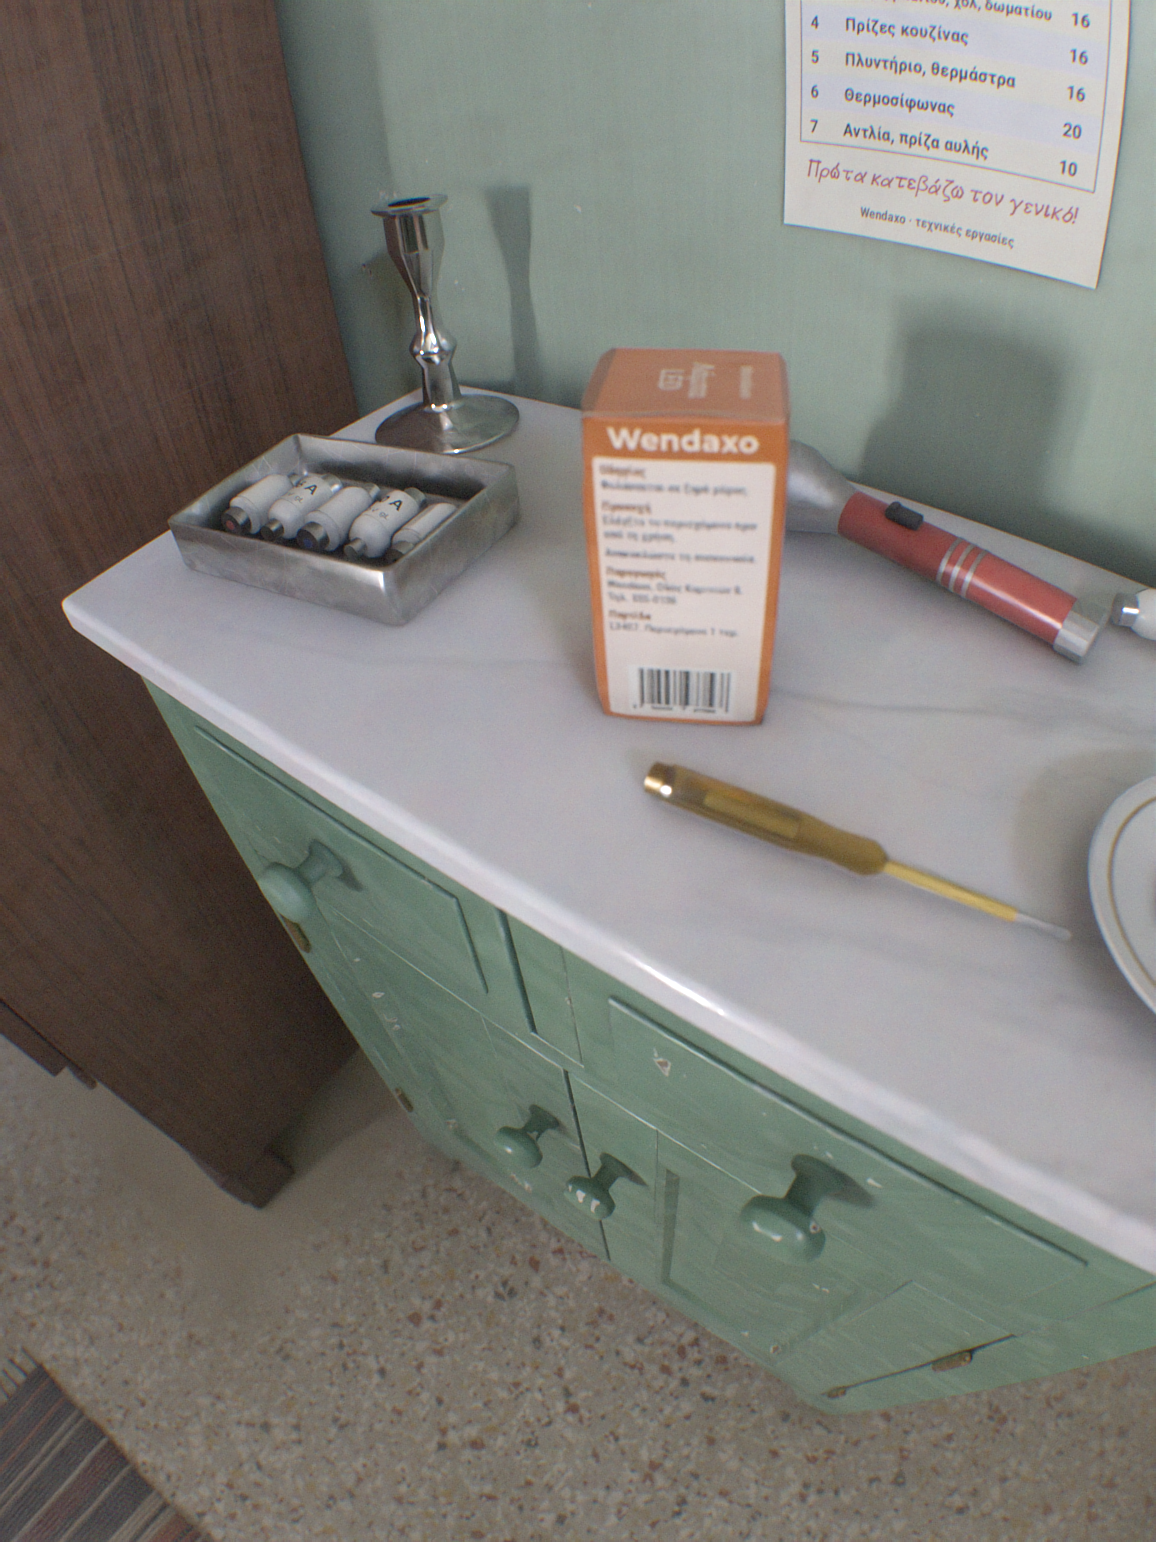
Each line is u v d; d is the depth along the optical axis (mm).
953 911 248
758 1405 796
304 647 358
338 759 310
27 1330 858
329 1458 774
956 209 301
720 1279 580
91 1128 1057
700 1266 598
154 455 506
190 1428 790
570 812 285
